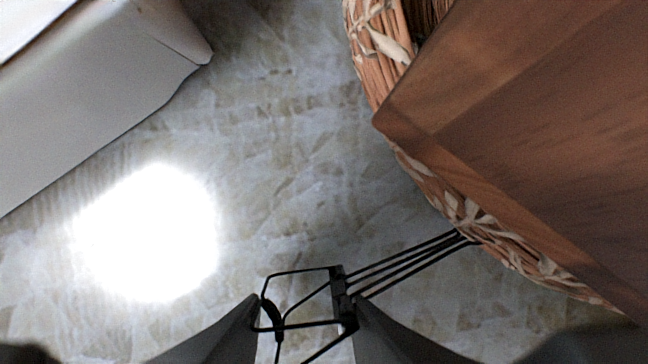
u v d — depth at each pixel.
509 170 0.075
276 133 0.157
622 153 0.058
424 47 0.088
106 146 0.158
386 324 0.098
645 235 0.069
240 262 0.162
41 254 0.162
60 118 0.110
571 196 0.071
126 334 0.165
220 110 0.156
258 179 0.159
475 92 0.064
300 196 0.160
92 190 0.160
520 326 0.165
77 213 0.161
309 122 0.157
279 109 0.156
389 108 0.082
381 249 0.162
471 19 0.054
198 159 0.158
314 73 0.155
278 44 0.154
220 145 0.158
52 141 0.121
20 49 0.078
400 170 0.159
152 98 0.139
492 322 0.165
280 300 0.164
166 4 0.120
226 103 0.156
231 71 0.155
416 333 0.091
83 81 0.100
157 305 0.164
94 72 0.100
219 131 0.157
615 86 0.050
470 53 0.059
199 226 0.161
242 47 0.154
